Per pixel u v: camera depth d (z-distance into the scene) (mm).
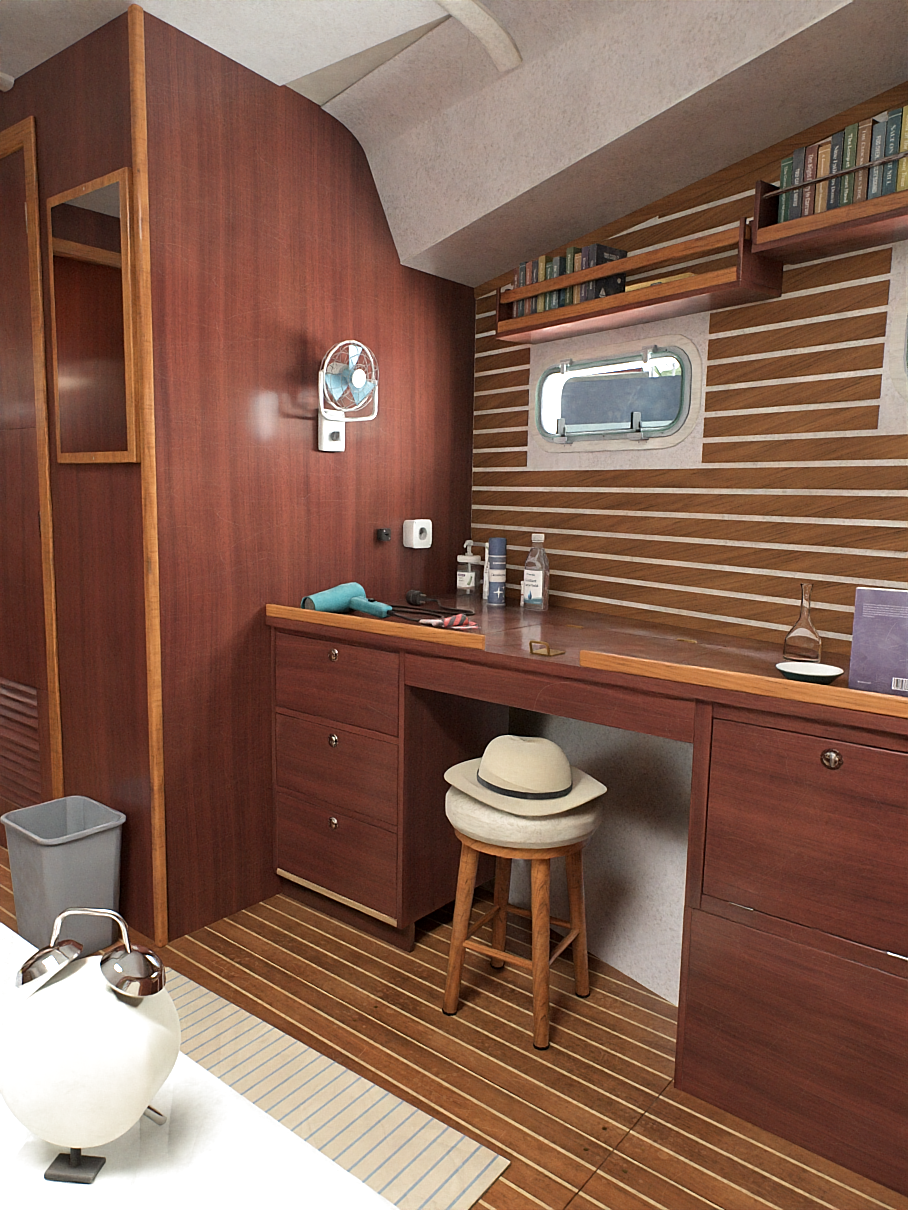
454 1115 1464
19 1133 548
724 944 1457
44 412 2083
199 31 1803
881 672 1382
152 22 1753
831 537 1753
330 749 2039
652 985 1848
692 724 1457
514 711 2488
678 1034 1528
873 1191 1320
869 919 1306
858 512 1703
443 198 2136
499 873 1861
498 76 1833
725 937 1455
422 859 1979
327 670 2020
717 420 1958
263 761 2170
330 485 2255
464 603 2435
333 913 2132
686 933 1500
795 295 1788
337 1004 1774
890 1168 1320
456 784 1669
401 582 2508
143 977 514
